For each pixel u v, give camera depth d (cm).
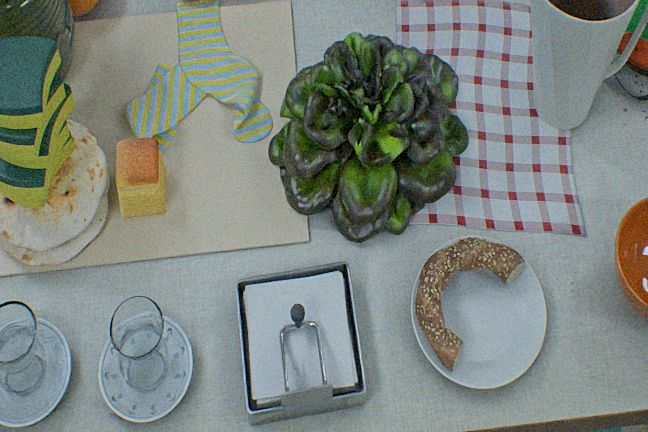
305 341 133.4
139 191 140.9
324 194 141.5
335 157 140.9
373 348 135.5
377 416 131.5
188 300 138.7
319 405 130.1
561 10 146.9
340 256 141.3
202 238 142.3
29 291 139.6
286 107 146.1
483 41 156.6
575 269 140.1
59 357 134.0
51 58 132.1
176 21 158.6
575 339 135.7
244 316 137.2
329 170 143.2
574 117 147.5
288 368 131.9
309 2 160.4
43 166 133.7
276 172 146.8
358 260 141.1
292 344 133.3
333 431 130.7
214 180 146.3
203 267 140.8
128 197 141.4
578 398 132.2
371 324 137.0
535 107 151.0
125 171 139.9
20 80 129.6
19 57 131.4
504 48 156.0
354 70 142.7
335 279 137.2
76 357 135.4
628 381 133.2
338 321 134.6
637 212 137.0
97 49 156.5
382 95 143.8
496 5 159.5
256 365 132.1
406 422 131.1
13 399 132.2
